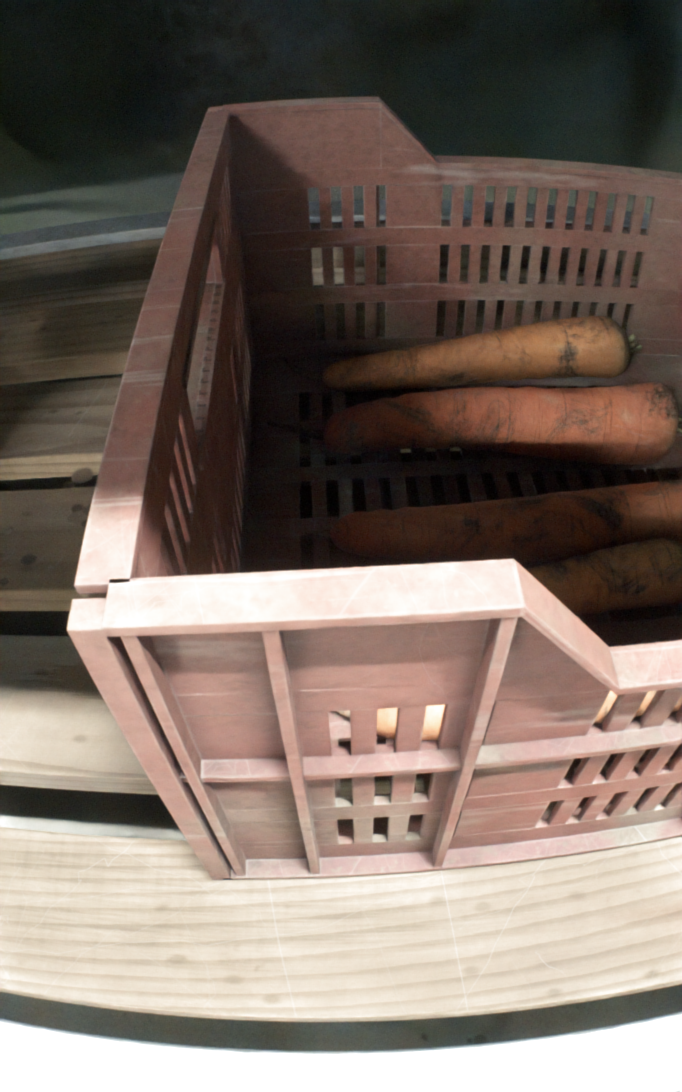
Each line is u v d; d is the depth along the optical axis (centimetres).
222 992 24.0
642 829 26.2
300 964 24.7
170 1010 23.5
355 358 41.3
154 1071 23.3
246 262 39.1
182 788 19.5
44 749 30.4
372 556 33.5
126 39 58.0
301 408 43.5
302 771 19.2
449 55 60.1
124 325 50.1
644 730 19.5
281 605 13.9
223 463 29.2
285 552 35.0
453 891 26.3
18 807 48.8
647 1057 22.6
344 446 37.2
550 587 30.6
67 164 67.8
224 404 30.1
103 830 47.8
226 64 60.9
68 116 63.8
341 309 50.0
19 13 54.1
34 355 48.6
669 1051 22.6
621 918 25.0
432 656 16.1
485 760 19.3
